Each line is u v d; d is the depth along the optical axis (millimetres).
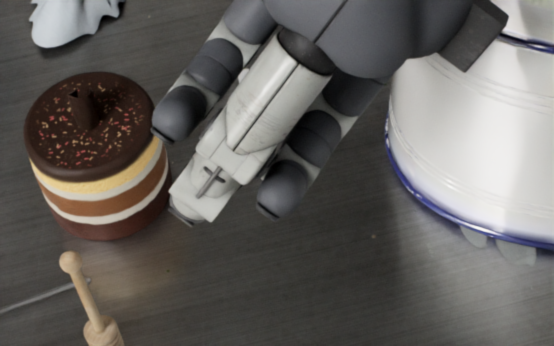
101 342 669
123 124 702
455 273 709
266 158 508
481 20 499
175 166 775
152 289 718
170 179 758
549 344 675
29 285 726
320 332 692
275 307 704
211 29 849
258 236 736
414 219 735
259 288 713
